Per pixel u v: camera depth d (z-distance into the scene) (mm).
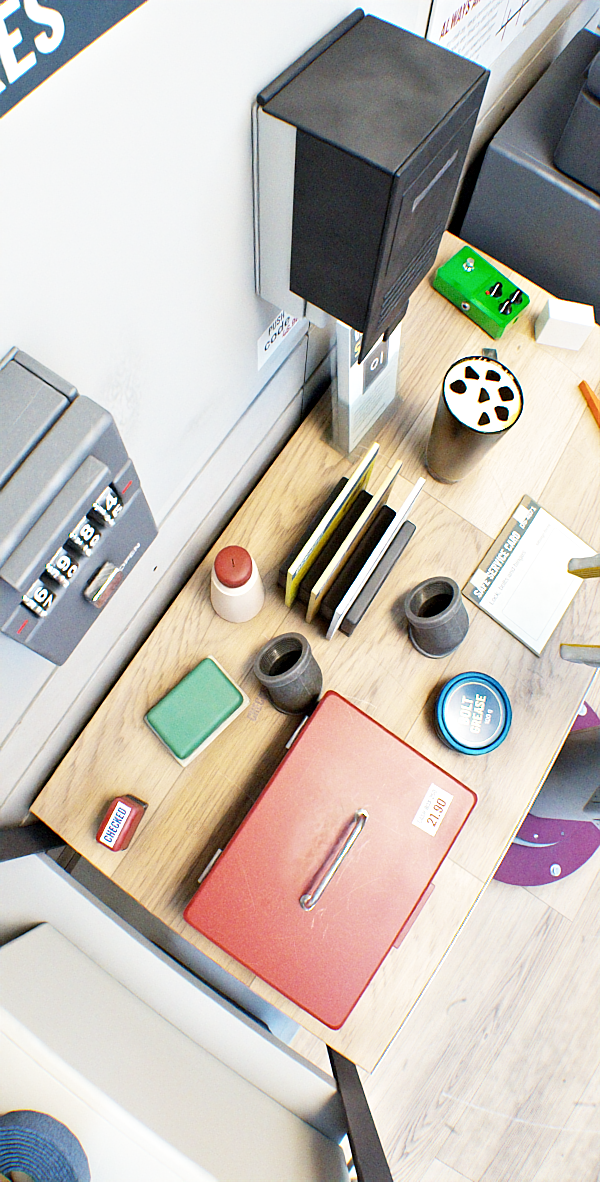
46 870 625
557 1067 1348
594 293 860
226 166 334
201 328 421
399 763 612
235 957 562
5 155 209
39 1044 405
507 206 838
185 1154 390
